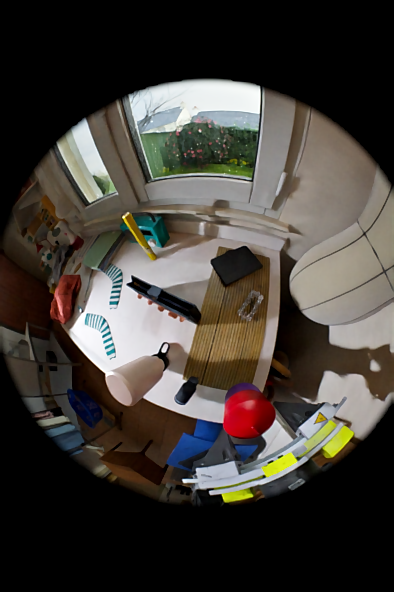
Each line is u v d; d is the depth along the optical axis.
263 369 0.272
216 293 0.352
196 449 0.178
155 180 0.255
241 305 0.336
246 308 0.332
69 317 0.320
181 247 0.422
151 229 0.332
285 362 0.631
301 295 0.265
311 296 0.230
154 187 0.264
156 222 0.332
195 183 0.246
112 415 0.668
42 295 0.919
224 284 0.357
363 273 0.094
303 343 0.579
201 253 0.407
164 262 0.403
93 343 0.308
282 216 0.282
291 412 0.074
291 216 0.268
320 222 0.230
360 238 0.085
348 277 0.128
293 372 0.561
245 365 0.278
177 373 0.281
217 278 0.368
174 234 0.450
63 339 1.114
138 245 0.446
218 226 0.380
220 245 0.416
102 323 0.327
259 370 0.272
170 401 0.249
